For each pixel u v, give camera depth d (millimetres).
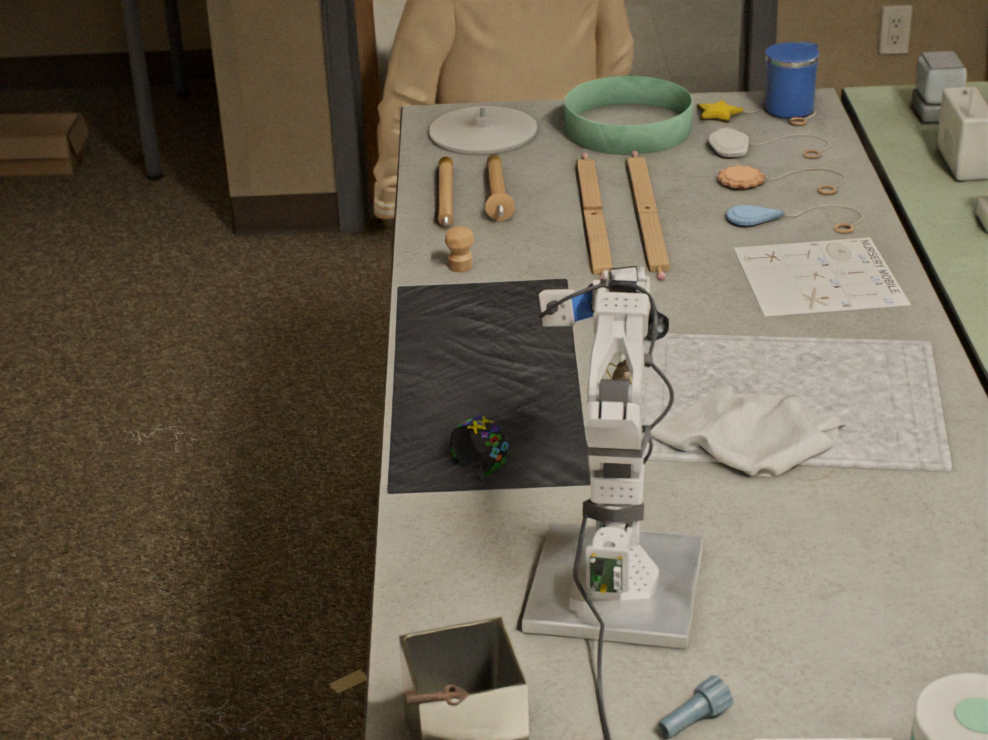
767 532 1920
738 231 2542
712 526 1933
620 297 1764
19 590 3084
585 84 2916
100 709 2812
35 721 2793
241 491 3321
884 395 2143
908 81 4094
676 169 2731
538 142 2837
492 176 2672
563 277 2440
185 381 3672
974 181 2659
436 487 2013
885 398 2137
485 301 2386
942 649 1745
